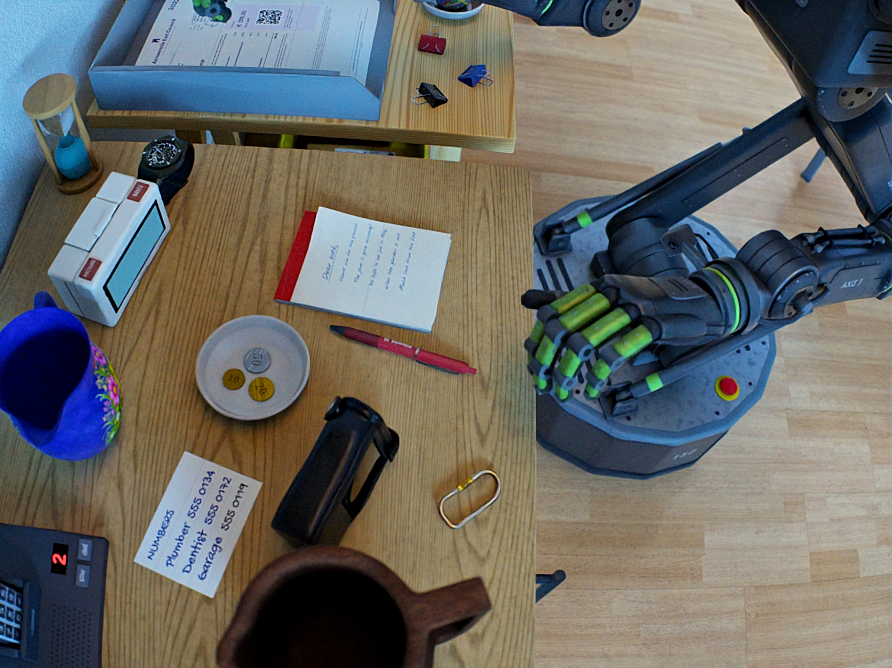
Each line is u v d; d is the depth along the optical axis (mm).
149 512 580
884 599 1319
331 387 653
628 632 1270
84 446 542
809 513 1410
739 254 627
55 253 694
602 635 1264
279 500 599
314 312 689
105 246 619
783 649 1263
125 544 564
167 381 640
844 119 752
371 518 599
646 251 1242
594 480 1413
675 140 1894
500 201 774
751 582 1330
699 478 1432
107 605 536
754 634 1277
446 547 593
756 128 1168
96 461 595
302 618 539
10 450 588
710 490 1421
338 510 541
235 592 556
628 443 1221
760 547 1368
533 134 1847
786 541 1377
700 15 2214
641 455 1259
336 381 657
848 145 834
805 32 647
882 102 793
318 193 758
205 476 601
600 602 1295
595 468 1332
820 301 616
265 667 478
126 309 671
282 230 731
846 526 1400
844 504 1425
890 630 1283
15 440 594
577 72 1987
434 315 691
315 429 633
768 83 2078
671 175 1265
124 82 783
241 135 1720
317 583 506
